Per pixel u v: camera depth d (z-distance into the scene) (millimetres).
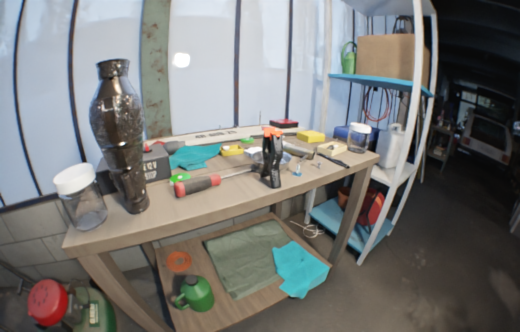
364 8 871
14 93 279
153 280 882
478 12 983
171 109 802
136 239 254
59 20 305
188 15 649
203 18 691
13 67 225
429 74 4253
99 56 515
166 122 775
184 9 625
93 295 557
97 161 676
